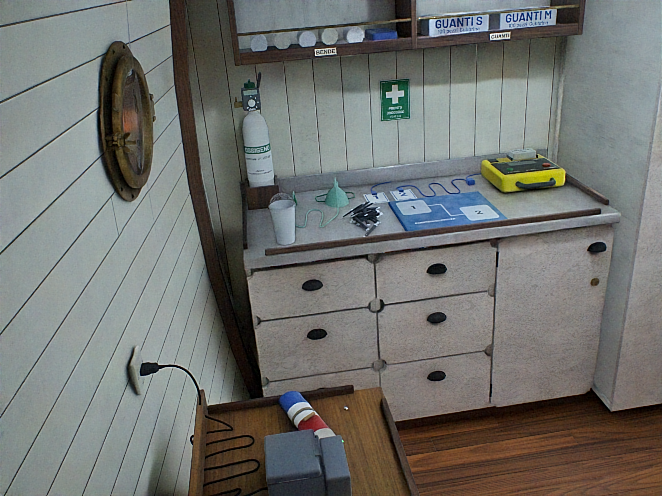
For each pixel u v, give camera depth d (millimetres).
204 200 2229
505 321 2282
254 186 2391
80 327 1118
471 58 2439
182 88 2055
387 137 2524
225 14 2244
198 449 1316
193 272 2110
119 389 1295
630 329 2265
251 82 2271
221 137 2428
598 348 2488
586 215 2121
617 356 2329
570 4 2238
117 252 1355
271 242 2108
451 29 2207
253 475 1330
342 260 2083
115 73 1306
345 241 2031
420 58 2411
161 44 1839
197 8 2222
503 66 2471
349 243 2036
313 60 2356
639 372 2360
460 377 2361
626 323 2251
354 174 2551
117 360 1303
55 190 1038
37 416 928
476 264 2162
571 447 2361
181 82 2047
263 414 1510
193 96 2348
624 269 2232
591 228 2169
